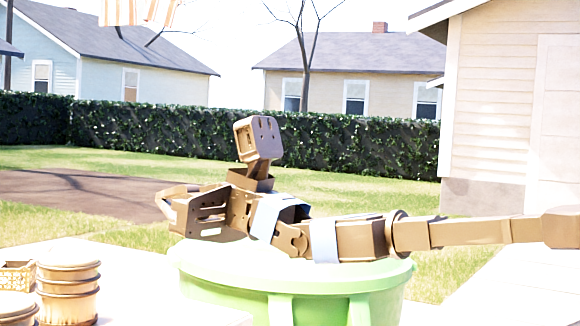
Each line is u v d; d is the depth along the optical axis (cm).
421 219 58.6
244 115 1361.7
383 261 148.4
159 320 95.1
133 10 230.2
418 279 435.1
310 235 63.9
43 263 88.3
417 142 1194.5
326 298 136.7
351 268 141.1
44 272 88.2
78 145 1575.5
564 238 48.4
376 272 144.3
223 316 98.8
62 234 514.2
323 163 1281.5
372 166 1235.8
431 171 1185.0
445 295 406.1
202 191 77.6
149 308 100.5
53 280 87.7
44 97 1552.0
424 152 1190.0
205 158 1410.8
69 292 87.9
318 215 703.5
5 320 65.7
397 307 151.1
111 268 423.5
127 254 466.4
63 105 1599.9
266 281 134.8
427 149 1187.3
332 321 137.7
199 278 142.9
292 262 138.9
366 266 143.5
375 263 145.8
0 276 103.4
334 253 59.5
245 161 69.0
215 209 69.6
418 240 57.2
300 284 134.3
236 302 138.5
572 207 49.9
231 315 99.5
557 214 49.0
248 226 69.1
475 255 529.5
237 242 152.6
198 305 103.6
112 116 1521.8
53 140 1575.0
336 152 1268.5
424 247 56.9
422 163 1192.2
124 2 230.9
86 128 1559.1
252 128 68.0
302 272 137.4
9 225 534.0
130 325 92.2
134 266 432.5
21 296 70.3
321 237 60.6
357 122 1248.4
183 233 66.6
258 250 148.3
